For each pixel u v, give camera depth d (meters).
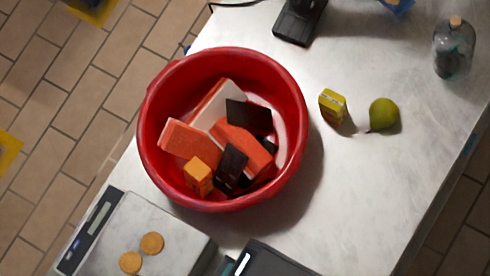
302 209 2.268
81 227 2.317
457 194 3.084
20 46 3.510
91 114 3.381
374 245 2.214
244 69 2.324
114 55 3.436
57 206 3.299
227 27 2.441
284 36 2.382
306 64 2.375
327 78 2.355
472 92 2.284
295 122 2.289
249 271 2.070
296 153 2.164
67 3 3.531
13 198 3.335
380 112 2.236
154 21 3.450
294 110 2.257
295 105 2.220
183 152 2.248
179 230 2.210
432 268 3.027
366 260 2.207
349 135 2.303
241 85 2.381
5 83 3.475
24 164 3.367
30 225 3.295
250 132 2.342
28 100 3.439
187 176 2.246
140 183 2.354
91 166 3.322
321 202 2.265
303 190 2.281
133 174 2.364
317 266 2.221
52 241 3.264
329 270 2.214
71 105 3.405
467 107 2.275
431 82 2.308
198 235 2.199
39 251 3.261
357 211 2.244
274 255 2.069
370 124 2.277
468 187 3.085
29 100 3.438
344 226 2.239
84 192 3.298
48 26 3.515
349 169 2.278
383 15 2.380
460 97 2.285
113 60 3.430
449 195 2.861
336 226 2.242
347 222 2.241
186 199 2.174
